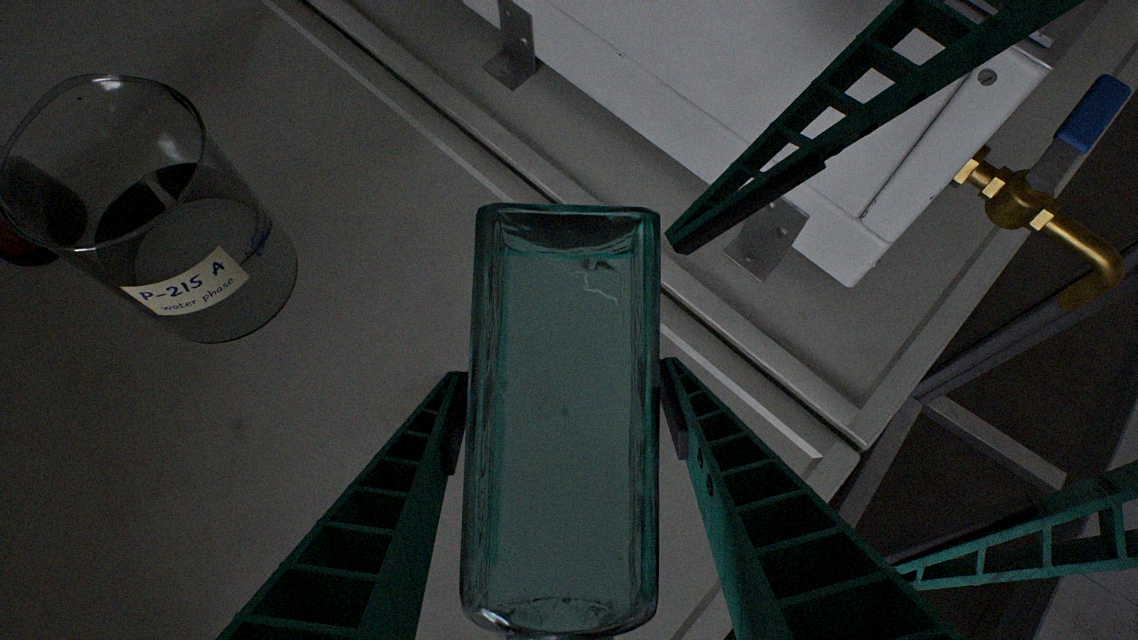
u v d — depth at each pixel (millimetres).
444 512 366
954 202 446
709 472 110
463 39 493
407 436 128
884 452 1150
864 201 342
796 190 373
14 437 377
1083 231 333
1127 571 482
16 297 410
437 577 353
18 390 388
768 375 401
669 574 355
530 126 464
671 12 344
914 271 426
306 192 441
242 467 373
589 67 430
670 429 138
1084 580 480
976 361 1015
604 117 468
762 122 354
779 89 329
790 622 81
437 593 350
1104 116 338
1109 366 1363
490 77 479
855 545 90
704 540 362
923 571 113
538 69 483
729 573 99
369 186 444
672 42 359
